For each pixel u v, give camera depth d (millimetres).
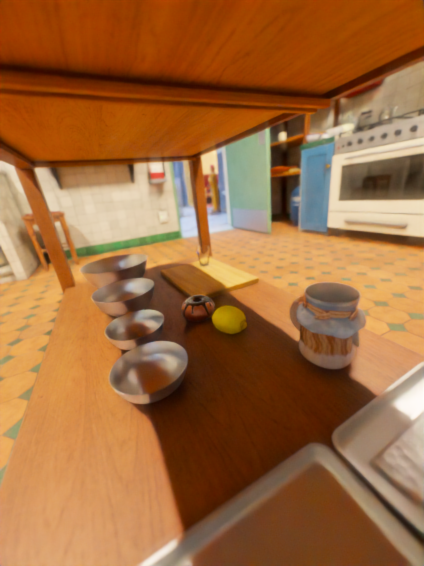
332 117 2646
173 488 310
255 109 470
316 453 321
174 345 511
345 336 409
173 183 2857
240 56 317
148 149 881
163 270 1127
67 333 708
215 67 338
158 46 279
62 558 261
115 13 225
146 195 2762
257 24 259
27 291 1703
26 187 920
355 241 2108
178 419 404
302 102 473
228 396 438
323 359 447
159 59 305
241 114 568
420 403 387
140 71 329
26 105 406
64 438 392
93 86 324
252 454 339
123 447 367
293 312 529
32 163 876
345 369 471
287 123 3214
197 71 344
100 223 2634
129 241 2831
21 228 2204
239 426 381
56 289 1683
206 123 614
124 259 1115
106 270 1085
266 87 425
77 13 221
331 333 411
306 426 370
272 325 644
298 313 472
